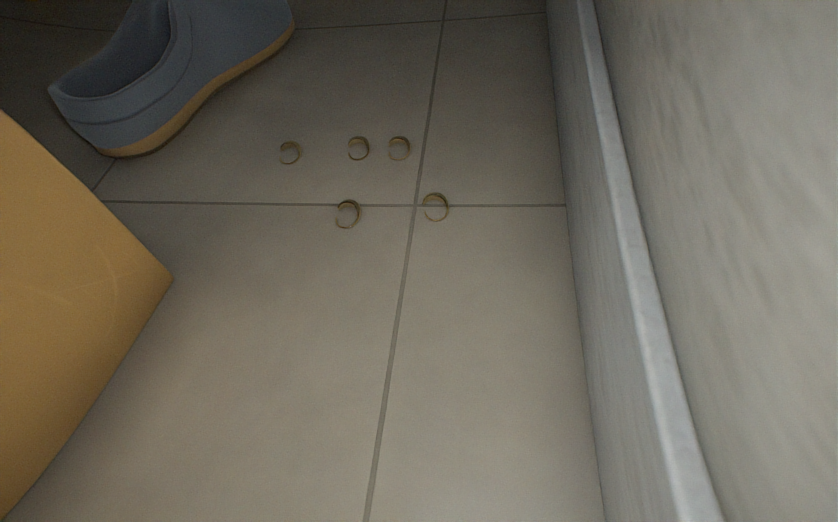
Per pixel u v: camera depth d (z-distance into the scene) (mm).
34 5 638
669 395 160
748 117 134
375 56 498
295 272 330
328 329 297
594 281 244
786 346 114
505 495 227
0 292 231
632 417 180
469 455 240
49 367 256
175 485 251
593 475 228
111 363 293
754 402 125
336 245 341
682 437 151
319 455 250
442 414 255
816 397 106
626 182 222
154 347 306
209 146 435
